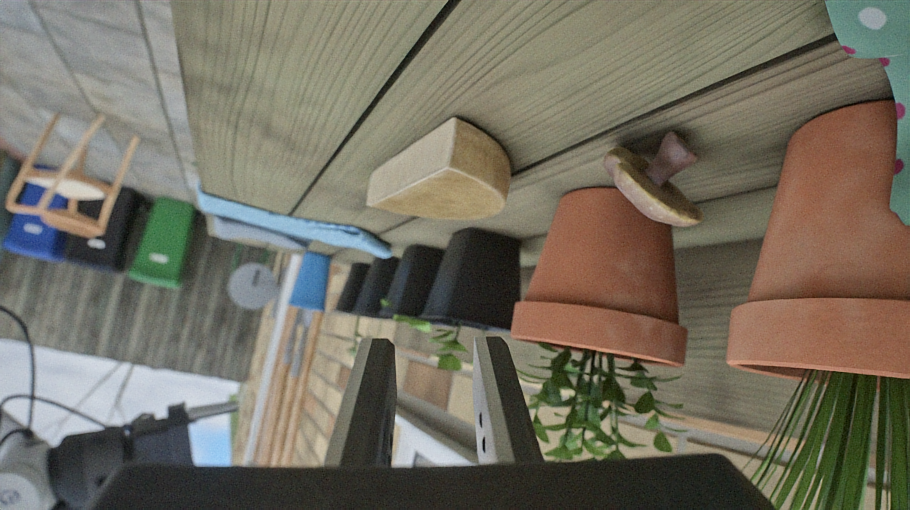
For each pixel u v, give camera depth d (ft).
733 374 1.144
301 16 0.639
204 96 0.948
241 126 1.080
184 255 16.347
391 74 0.819
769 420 1.035
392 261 2.476
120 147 11.039
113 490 0.207
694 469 0.226
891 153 0.520
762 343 0.568
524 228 1.493
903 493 0.443
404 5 0.585
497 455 0.285
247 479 0.218
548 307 0.974
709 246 1.294
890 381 0.515
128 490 0.207
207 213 2.250
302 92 0.865
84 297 16.014
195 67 0.830
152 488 0.210
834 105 0.593
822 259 0.538
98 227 9.648
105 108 8.613
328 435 4.695
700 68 0.591
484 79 0.719
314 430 5.273
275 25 0.669
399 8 0.592
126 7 5.230
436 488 0.217
